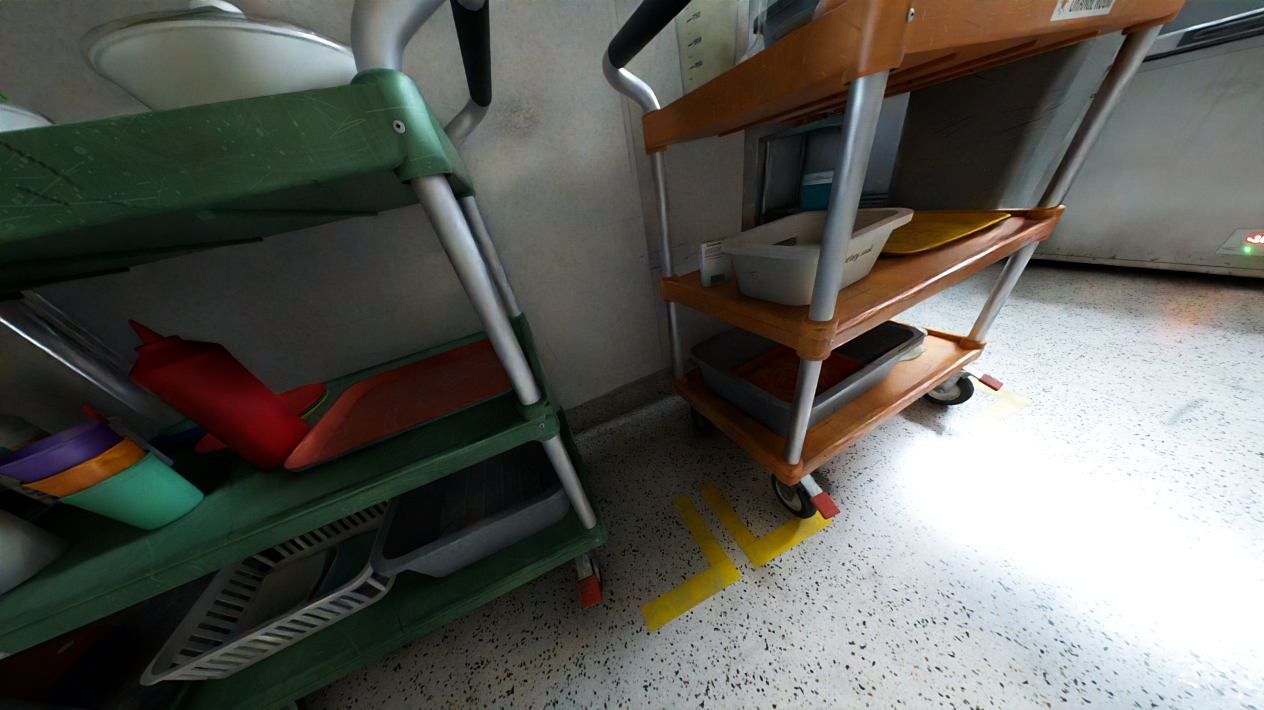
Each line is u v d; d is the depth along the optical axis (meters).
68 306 0.538
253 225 0.377
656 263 0.921
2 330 0.524
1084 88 0.626
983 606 0.545
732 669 0.542
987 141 0.699
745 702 0.506
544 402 0.412
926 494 0.723
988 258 0.570
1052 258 1.461
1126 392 0.840
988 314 0.781
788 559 0.667
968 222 0.718
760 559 0.678
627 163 0.762
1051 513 0.641
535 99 0.640
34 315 0.484
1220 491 0.614
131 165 0.197
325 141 0.224
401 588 0.592
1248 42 0.962
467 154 0.641
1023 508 0.659
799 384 0.515
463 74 0.583
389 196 0.409
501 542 0.598
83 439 0.325
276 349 0.677
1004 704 0.453
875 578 0.609
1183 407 0.773
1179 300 1.105
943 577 0.589
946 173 0.776
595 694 0.550
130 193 0.203
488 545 0.586
